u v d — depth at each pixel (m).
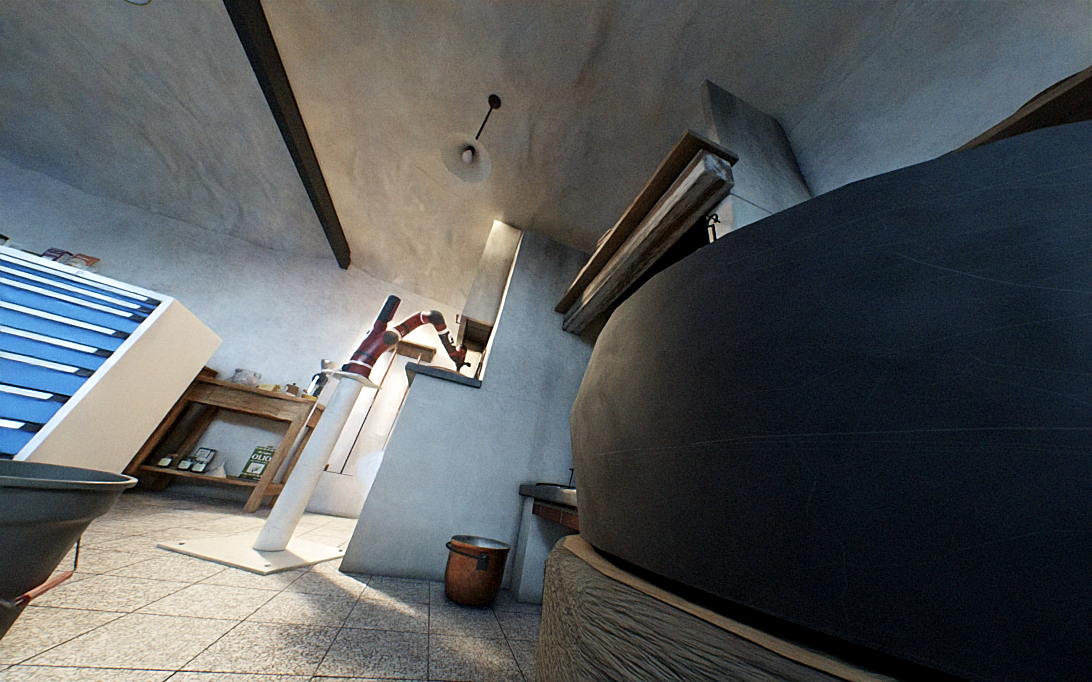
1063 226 0.067
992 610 0.054
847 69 1.384
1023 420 0.057
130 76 2.390
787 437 0.080
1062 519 0.052
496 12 1.724
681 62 1.701
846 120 1.322
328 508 2.586
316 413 2.626
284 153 2.651
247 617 0.845
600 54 1.795
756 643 0.070
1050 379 0.057
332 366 2.877
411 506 1.495
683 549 0.096
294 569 1.243
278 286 3.187
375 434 2.923
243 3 1.560
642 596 0.094
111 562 1.014
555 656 0.119
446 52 1.911
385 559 1.381
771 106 1.655
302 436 2.732
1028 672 0.051
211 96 2.367
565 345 2.183
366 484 2.661
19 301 1.386
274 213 3.284
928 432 0.064
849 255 0.090
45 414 1.311
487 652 0.887
